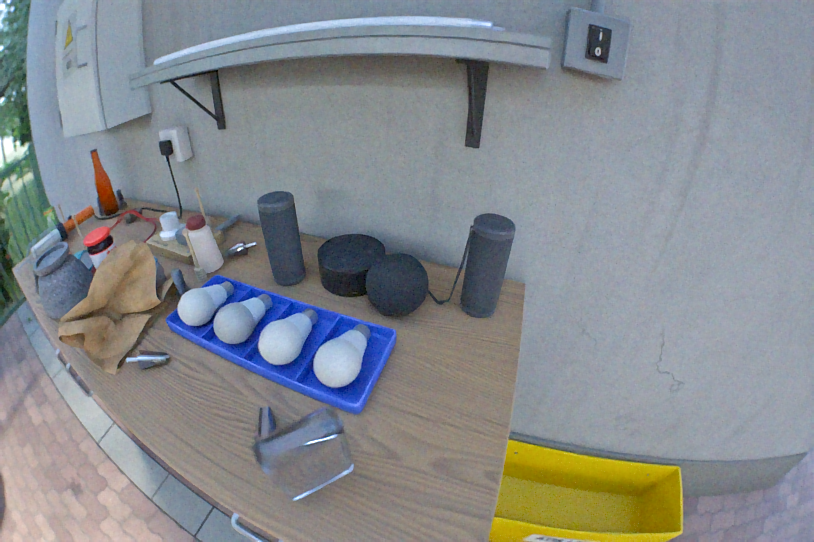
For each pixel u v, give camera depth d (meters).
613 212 0.483
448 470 0.323
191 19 0.506
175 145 0.672
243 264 0.619
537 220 0.541
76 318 0.382
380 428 0.364
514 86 0.434
